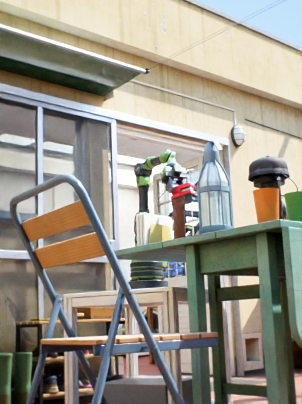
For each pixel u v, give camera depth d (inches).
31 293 159.25
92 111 179.73
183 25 211.43
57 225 60.30
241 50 231.16
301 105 254.04
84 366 67.45
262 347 216.04
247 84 229.57
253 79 232.66
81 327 164.99
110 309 160.82
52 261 64.14
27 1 169.02
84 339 56.11
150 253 81.00
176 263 230.24
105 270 173.80
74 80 171.68
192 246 73.38
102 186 178.50
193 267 72.89
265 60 240.50
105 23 187.05
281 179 81.80
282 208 81.07
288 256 61.24
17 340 149.20
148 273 99.15
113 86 184.32
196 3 217.06
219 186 73.03
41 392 139.34
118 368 170.15
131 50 196.46
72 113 175.35
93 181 176.64
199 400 69.96
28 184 162.00
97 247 56.32
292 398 83.08
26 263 159.86
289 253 61.19
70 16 178.33
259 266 65.38
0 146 158.45
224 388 92.22
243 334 209.74
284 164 82.02
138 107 196.76
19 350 149.06
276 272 65.06
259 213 67.05
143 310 352.00
